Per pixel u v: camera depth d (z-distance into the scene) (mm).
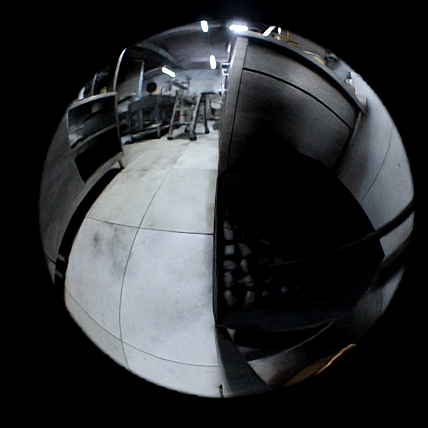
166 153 1114
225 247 374
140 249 411
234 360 58
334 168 441
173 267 396
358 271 139
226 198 481
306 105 244
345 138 293
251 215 487
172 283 351
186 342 195
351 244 66
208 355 165
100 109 272
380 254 77
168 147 1259
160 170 854
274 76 184
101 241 364
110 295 217
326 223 316
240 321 142
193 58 1365
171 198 649
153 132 2105
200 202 656
